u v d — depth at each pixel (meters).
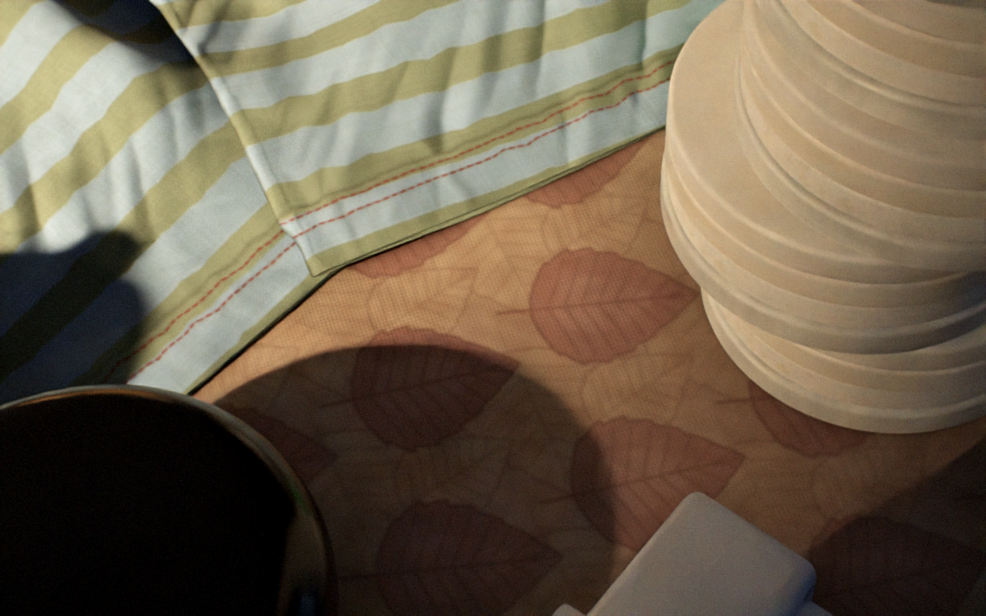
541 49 0.586
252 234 0.545
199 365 0.519
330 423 0.509
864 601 0.473
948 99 0.404
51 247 0.537
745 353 0.508
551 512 0.491
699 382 0.514
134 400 0.441
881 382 0.483
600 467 0.499
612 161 0.562
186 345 0.523
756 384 0.513
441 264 0.541
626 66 0.582
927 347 0.471
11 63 0.562
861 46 0.405
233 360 0.523
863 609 0.472
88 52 0.557
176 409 0.439
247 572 0.412
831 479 0.494
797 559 0.402
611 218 0.549
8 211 0.540
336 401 0.514
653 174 0.558
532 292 0.534
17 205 0.541
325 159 0.557
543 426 0.507
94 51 0.557
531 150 0.563
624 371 0.517
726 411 0.508
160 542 0.417
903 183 0.418
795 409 0.508
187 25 0.584
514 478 0.497
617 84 0.578
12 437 0.435
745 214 0.450
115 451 0.431
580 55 0.585
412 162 0.559
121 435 0.434
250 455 0.432
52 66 0.558
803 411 0.505
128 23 0.594
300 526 0.422
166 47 0.579
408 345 0.524
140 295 0.534
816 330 0.465
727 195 0.453
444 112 0.571
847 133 0.415
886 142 0.412
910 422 0.496
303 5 0.595
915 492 0.491
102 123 0.550
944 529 0.484
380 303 0.533
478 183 0.555
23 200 0.542
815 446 0.501
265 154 0.554
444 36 0.581
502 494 0.495
